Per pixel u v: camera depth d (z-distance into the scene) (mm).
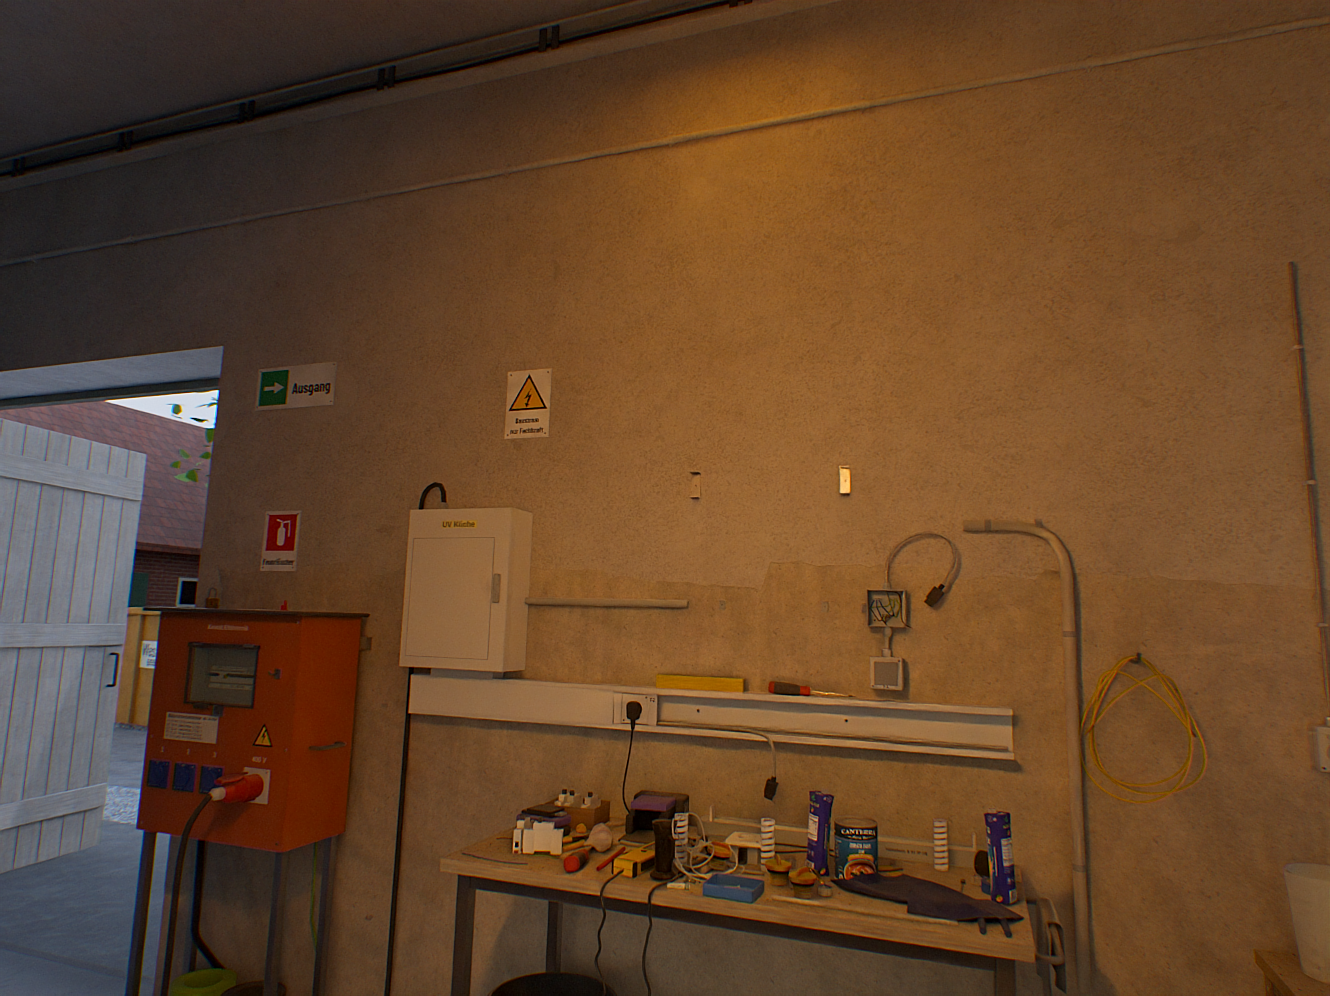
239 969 2575
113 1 2625
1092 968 1808
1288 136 1915
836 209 2267
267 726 2300
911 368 2134
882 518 2104
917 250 2174
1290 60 1936
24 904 3883
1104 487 1940
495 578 2300
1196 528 1864
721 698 2173
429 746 2458
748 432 2261
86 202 3380
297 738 2281
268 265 2976
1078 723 1863
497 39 2693
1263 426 1848
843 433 2171
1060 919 1842
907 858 1873
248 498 2847
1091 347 1994
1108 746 1859
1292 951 1694
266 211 2992
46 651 4458
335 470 2734
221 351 3060
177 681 2437
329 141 2961
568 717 2251
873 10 2315
